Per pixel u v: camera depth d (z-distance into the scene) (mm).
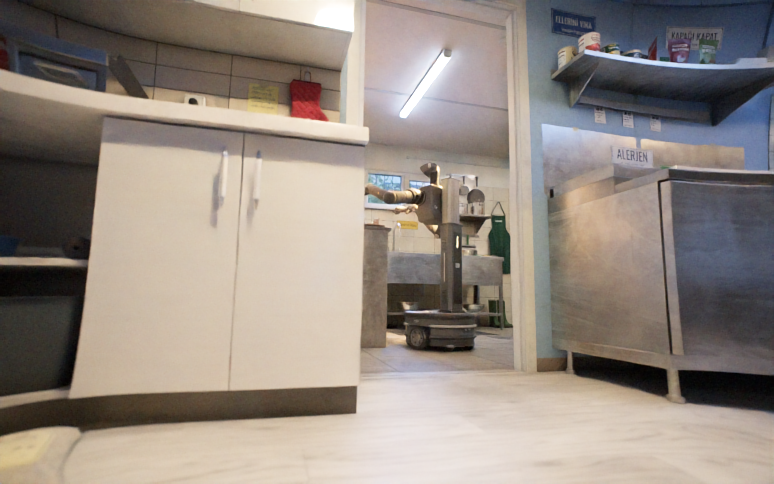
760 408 1567
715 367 1502
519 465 877
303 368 1198
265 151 1242
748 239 1551
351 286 1263
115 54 1699
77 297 1110
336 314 1241
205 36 1705
